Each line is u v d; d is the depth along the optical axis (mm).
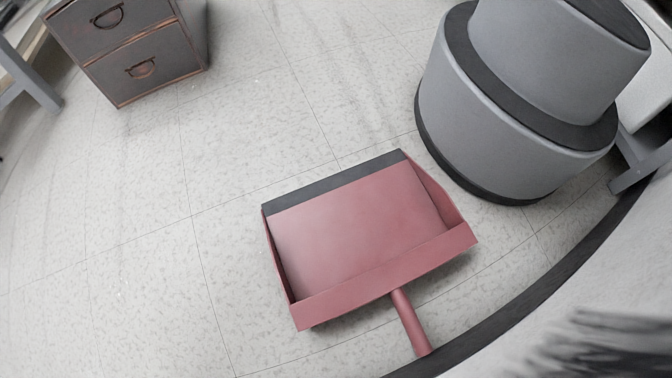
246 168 523
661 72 261
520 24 258
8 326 353
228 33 726
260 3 795
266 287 426
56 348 352
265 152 536
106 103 644
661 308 97
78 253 452
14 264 431
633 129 373
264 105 589
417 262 369
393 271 366
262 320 403
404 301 347
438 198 450
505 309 365
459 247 374
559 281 317
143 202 500
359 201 481
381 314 400
